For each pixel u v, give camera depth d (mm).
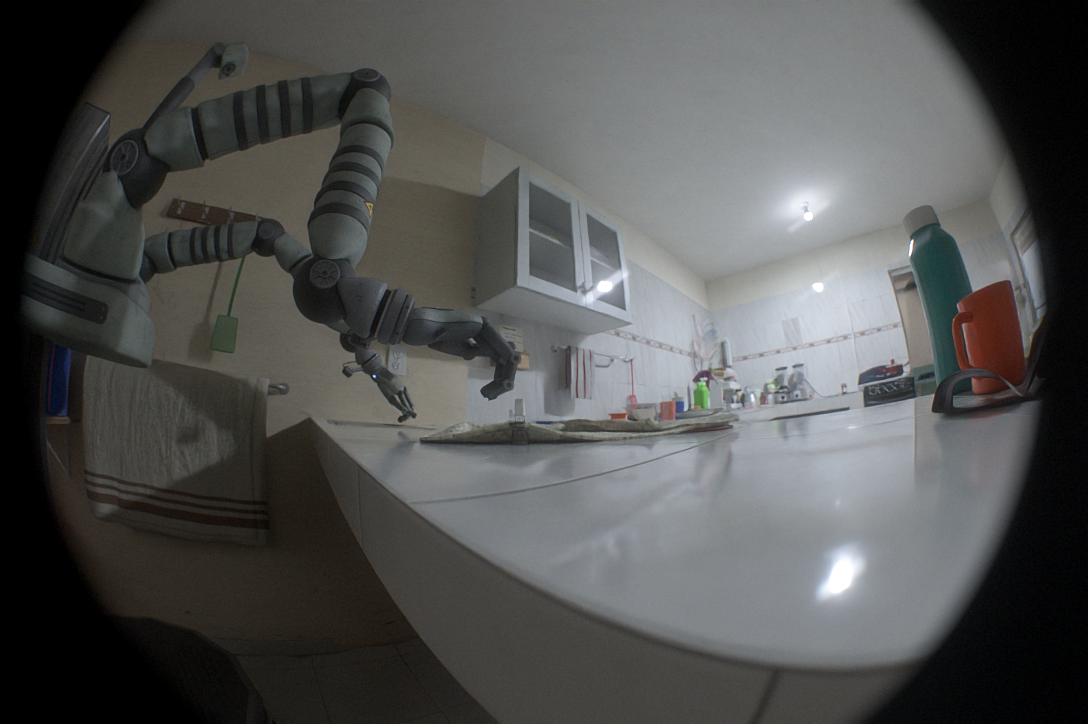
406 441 375
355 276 313
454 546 72
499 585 56
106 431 313
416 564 90
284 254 634
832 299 2388
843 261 2295
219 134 244
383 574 122
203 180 666
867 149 1159
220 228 514
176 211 589
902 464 62
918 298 2810
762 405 2490
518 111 1468
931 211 185
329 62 974
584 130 1598
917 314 2823
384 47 979
